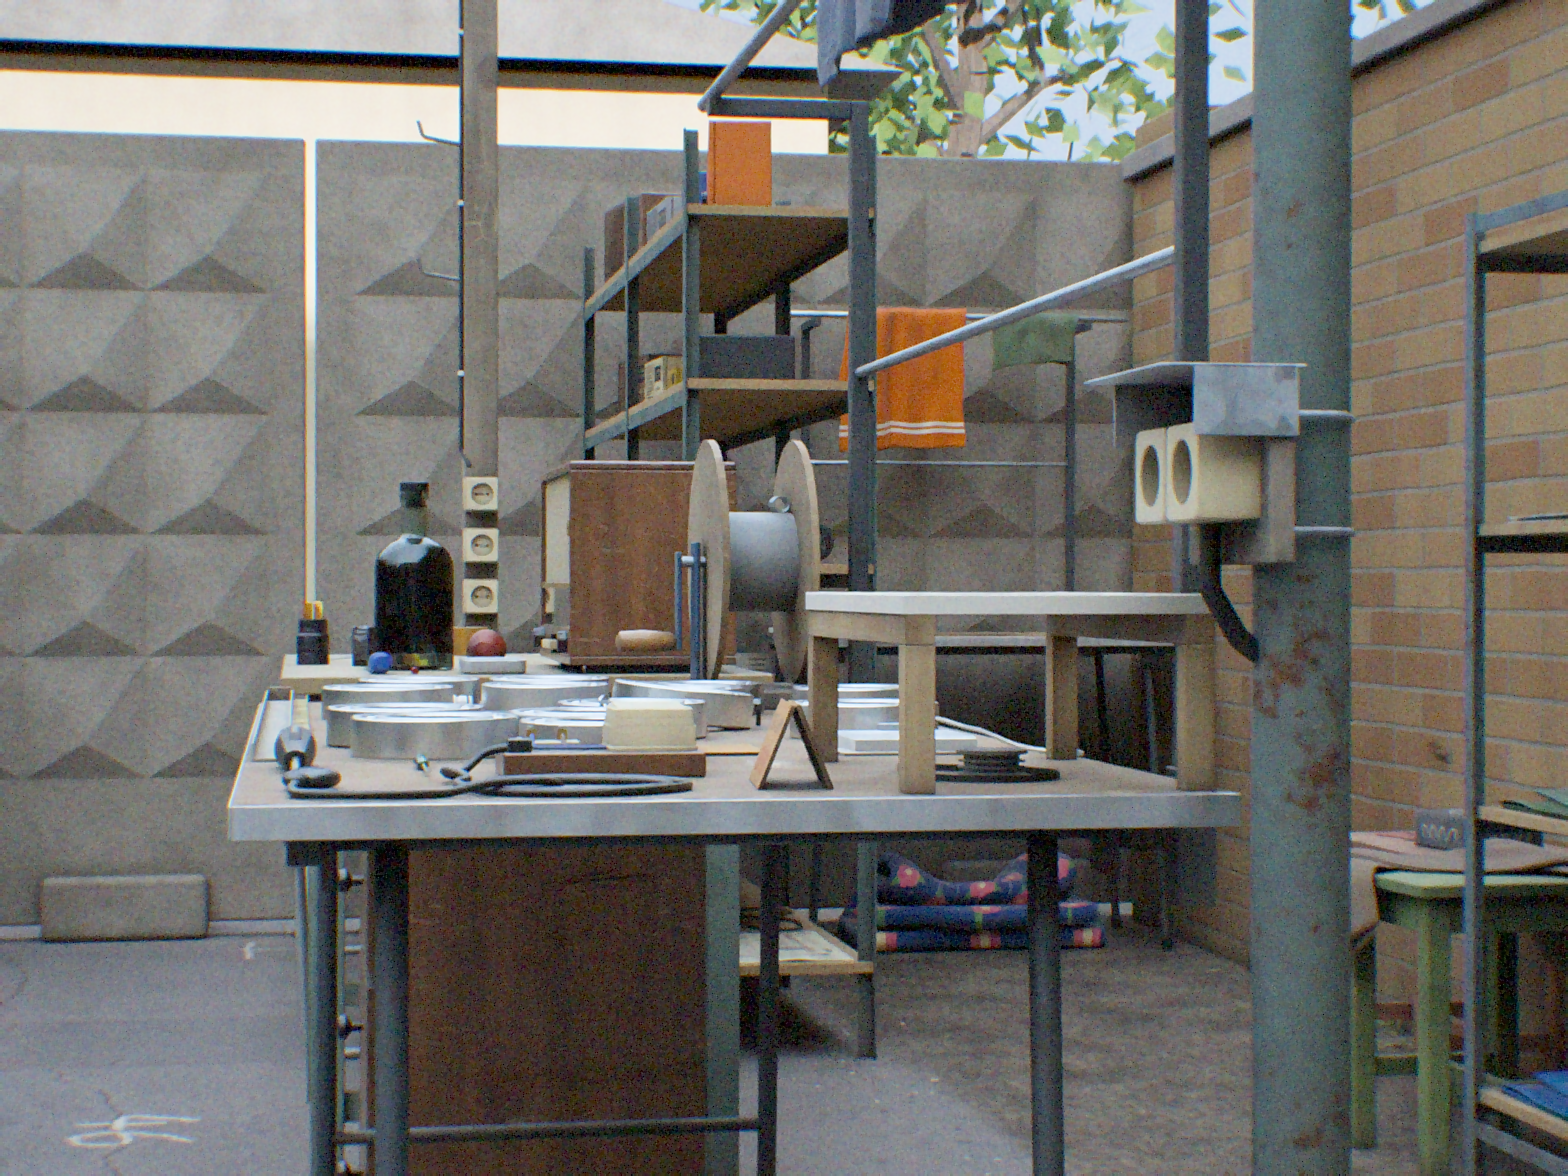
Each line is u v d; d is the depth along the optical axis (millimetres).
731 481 3785
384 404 6944
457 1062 3233
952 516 7193
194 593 6850
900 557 7177
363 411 6941
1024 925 6612
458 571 6979
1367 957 4330
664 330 7065
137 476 6844
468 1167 3235
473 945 3236
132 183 6842
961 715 7192
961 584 7193
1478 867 4013
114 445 6827
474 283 4864
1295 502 1673
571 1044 3256
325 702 2712
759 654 6040
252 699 6889
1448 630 5258
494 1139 3070
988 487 7197
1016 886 6691
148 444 6854
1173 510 1669
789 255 5699
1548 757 4841
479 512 4866
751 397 5306
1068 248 7244
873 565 5121
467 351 4862
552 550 4086
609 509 3756
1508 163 5005
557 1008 3253
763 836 1828
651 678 3726
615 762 1897
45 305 6805
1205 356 1920
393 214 6942
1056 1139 1845
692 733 1919
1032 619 7245
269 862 6906
